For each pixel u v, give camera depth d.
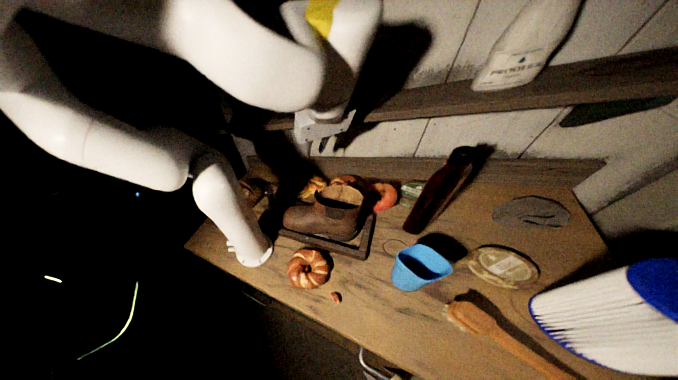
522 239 0.349
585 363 0.236
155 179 0.258
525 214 0.358
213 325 1.225
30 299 0.839
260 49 0.163
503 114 0.364
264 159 0.792
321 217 0.427
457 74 0.355
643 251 0.343
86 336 1.186
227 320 1.219
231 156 0.800
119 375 1.190
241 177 0.910
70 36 0.618
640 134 0.305
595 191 0.381
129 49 0.711
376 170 0.569
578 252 0.311
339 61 0.221
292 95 0.205
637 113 0.293
